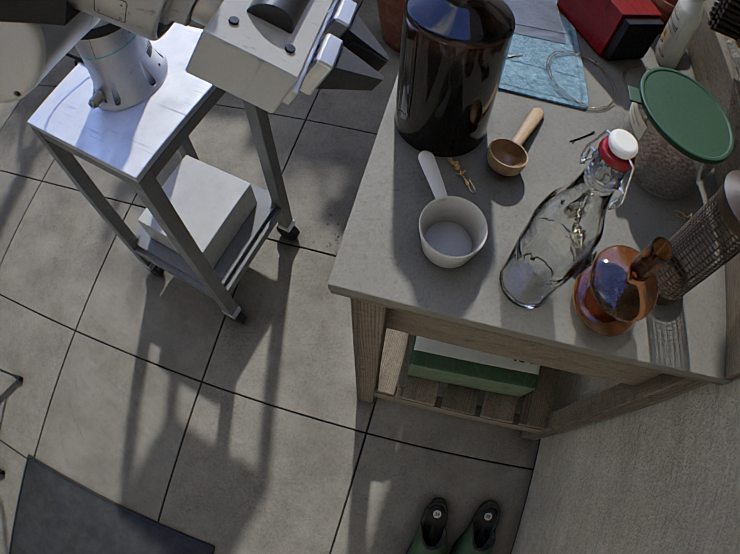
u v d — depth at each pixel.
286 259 1.532
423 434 1.315
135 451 1.281
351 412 1.343
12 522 1.142
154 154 0.753
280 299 1.479
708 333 0.520
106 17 0.249
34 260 1.535
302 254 1.539
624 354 0.514
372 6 2.039
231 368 1.392
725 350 0.509
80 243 1.561
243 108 1.788
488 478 1.258
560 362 0.703
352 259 0.565
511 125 0.646
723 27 0.523
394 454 1.293
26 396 1.331
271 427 1.324
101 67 0.713
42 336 1.419
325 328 1.443
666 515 0.557
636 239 0.575
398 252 0.568
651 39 0.665
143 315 1.456
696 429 0.570
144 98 0.799
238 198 1.250
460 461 1.281
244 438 1.309
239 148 1.708
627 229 0.581
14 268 1.522
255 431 1.318
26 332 1.423
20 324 1.434
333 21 0.297
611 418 0.891
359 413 1.341
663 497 0.588
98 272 1.516
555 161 0.622
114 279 1.505
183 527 1.194
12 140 1.780
